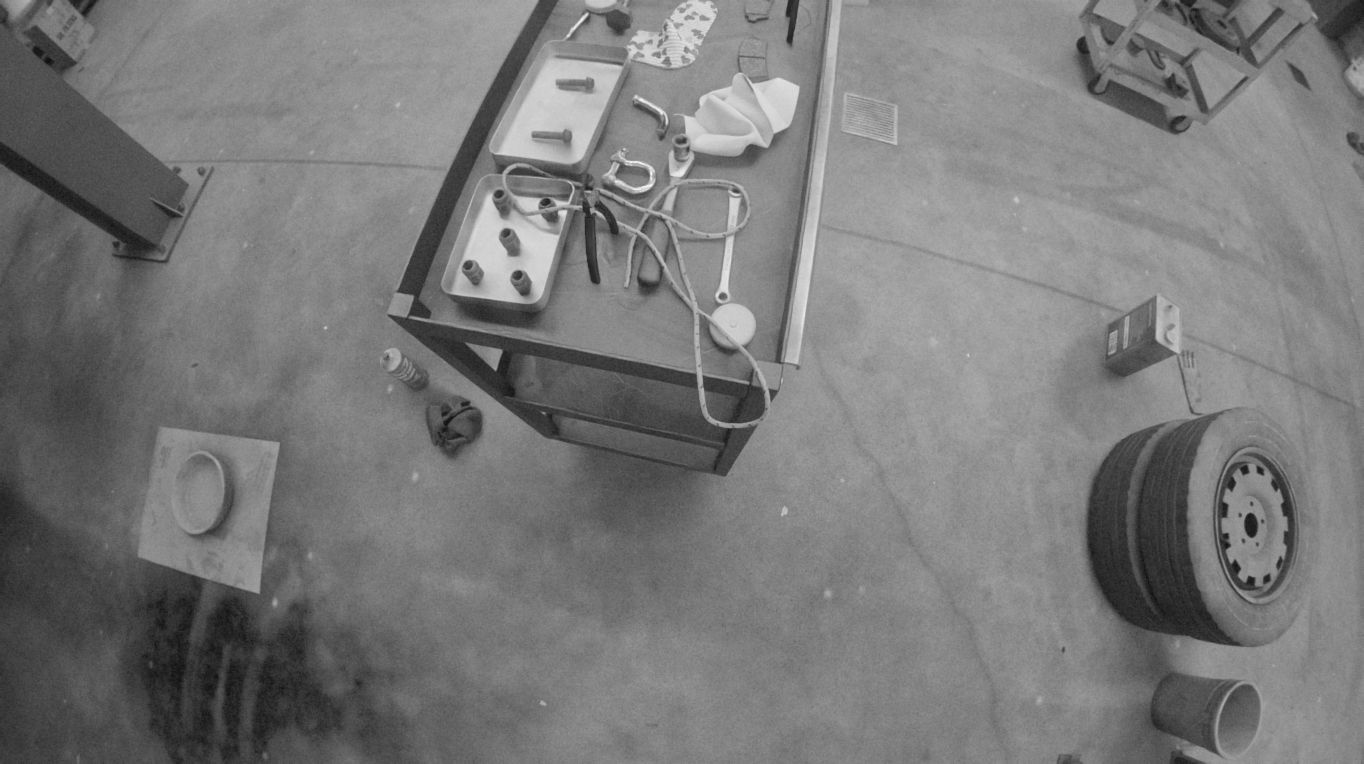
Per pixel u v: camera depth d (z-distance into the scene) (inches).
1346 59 82.13
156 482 52.78
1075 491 52.61
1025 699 47.27
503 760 46.49
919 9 71.12
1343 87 77.45
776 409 55.06
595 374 36.33
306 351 57.03
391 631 49.49
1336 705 43.35
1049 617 49.34
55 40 69.94
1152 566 41.26
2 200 68.35
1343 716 42.73
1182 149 65.81
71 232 63.95
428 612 50.06
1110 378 55.83
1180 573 37.51
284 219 61.88
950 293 58.31
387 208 61.66
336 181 63.11
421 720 47.29
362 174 63.22
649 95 26.20
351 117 66.04
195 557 50.62
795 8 25.15
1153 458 44.65
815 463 53.69
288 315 58.25
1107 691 46.95
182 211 62.12
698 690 48.41
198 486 52.59
